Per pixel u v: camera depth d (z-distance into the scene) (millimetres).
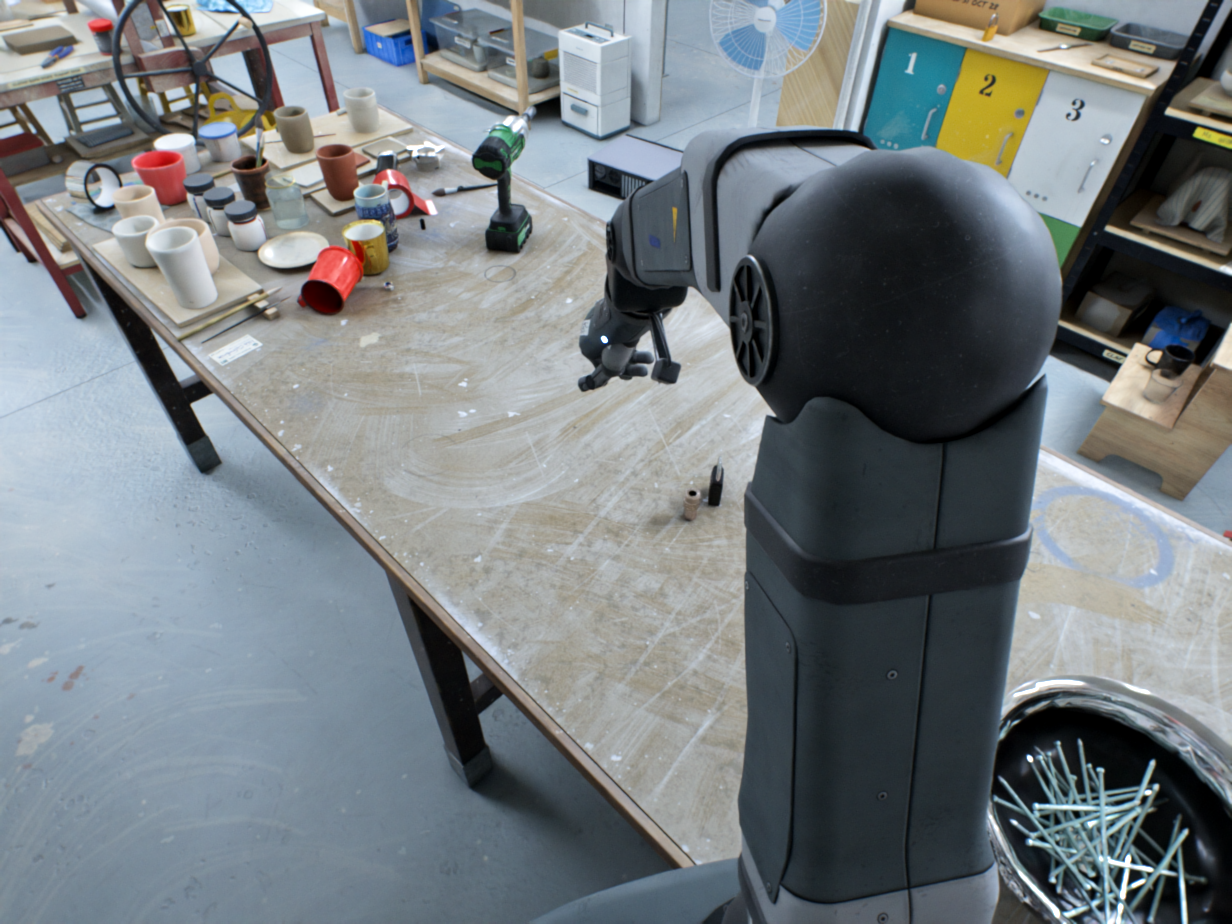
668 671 984
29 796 1733
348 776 1778
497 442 1275
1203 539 1156
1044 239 215
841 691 249
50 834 1677
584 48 4010
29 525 2283
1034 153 2624
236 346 1444
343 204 1819
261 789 1754
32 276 3224
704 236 321
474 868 1645
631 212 499
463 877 1632
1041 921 712
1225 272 2420
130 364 2825
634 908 495
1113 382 2463
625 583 1079
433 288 1596
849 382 214
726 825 852
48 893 1596
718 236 304
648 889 504
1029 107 2563
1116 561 1123
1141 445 2427
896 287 200
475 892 1613
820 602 240
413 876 1632
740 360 255
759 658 296
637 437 1290
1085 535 1157
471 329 1497
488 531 1141
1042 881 768
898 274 200
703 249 325
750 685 313
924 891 280
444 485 1205
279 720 1871
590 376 766
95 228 1743
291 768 1789
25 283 3186
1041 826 811
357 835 1688
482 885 1622
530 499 1187
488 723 1875
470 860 1656
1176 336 2684
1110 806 788
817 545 234
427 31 5340
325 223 1778
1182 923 714
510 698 977
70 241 1725
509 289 1598
